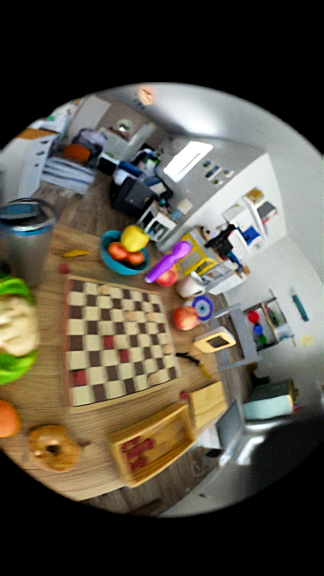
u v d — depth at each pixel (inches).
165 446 8.72
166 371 13.56
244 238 84.60
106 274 15.18
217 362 72.92
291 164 28.37
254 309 112.57
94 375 9.09
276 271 101.80
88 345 9.96
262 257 112.92
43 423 5.26
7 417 3.26
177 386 13.91
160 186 83.48
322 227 38.18
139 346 13.06
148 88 28.82
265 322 105.07
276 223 81.64
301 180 30.72
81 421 6.94
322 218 34.18
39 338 7.95
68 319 9.81
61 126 45.33
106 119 87.18
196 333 21.20
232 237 92.24
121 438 6.76
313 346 69.23
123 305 14.22
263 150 36.16
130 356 11.61
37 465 3.07
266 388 75.72
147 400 11.01
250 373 99.05
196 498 16.91
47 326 8.75
